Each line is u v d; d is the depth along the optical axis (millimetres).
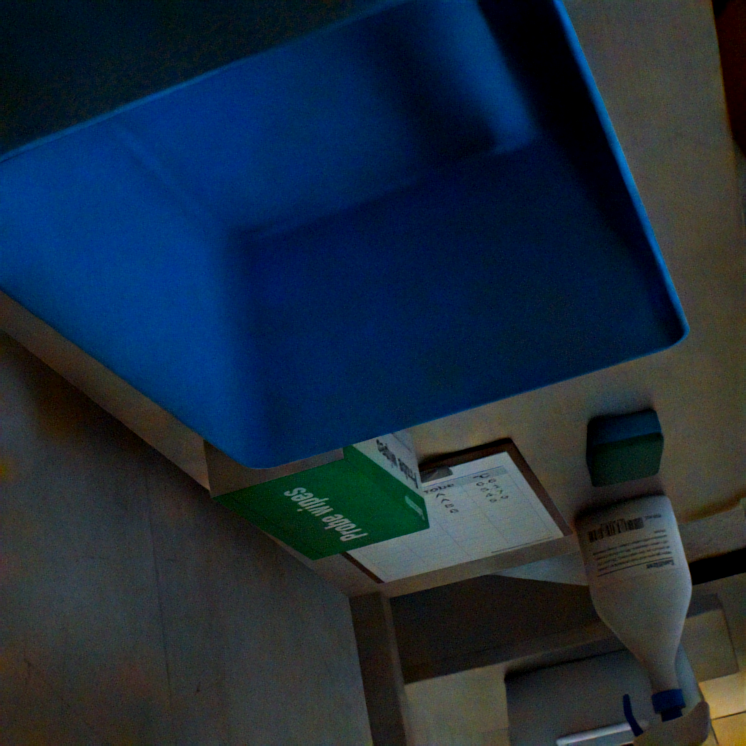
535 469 1350
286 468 1047
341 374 842
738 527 2508
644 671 1809
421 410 812
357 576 1580
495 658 1823
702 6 751
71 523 1204
